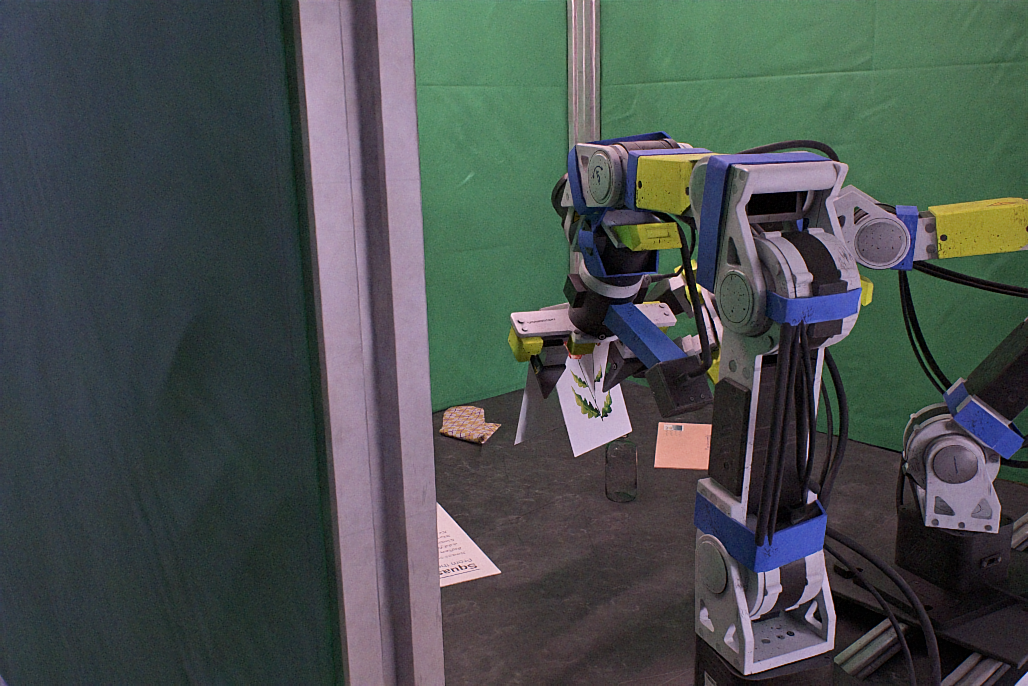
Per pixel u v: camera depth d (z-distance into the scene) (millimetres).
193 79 291
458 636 853
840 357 1329
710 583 650
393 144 275
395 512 303
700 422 1427
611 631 855
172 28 295
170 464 366
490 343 1560
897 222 790
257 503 313
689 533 1050
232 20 266
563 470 1247
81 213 393
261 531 315
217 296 307
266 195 270
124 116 337
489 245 1523
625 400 1546
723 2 1370
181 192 312
